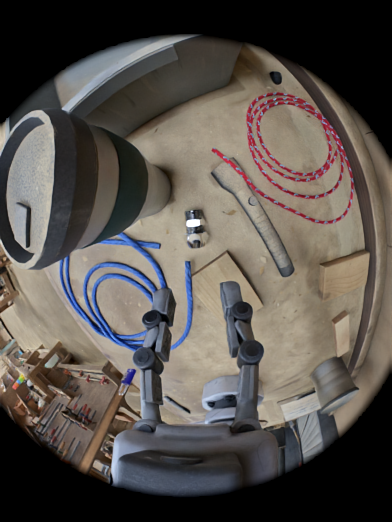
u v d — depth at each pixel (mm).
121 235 225
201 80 107
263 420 422
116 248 247
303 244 196
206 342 285
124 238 224
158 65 61
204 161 184
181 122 166
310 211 179
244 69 111
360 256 162
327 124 117
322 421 379
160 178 157
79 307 308
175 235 225
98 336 340
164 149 185
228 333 87
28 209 53
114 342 309
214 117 157
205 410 410
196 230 195
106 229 88
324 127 119
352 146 103
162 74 81
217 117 157
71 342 1913
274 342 263
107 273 267
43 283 1582
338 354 235
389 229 115
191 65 76
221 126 161
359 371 234
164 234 227
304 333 247
